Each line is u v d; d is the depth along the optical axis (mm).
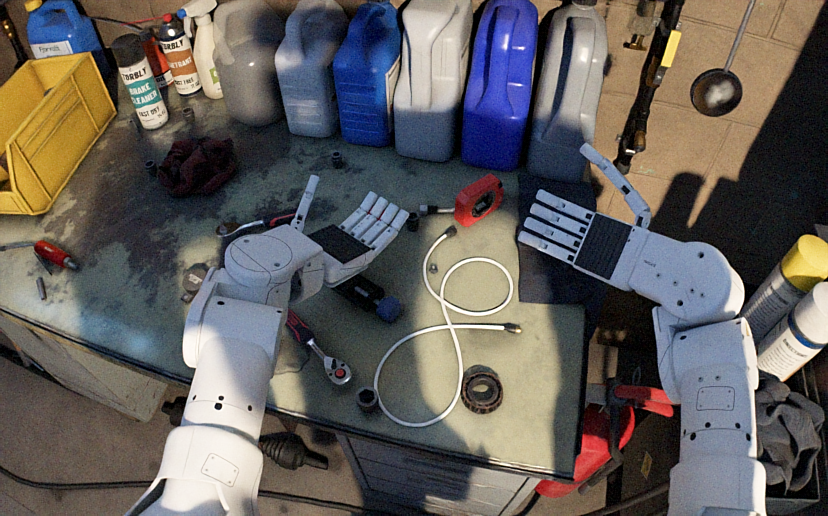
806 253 547
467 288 776
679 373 477
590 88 828
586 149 610
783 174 1038
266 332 482
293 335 720
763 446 549
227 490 365
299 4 863
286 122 1051
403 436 625
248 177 939
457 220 848
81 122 976
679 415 1018
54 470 1394
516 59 823
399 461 887
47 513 1293
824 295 504
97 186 930
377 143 981
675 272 491
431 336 721
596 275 610
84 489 1367
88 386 1245
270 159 972
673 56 831
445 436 625
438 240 828
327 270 632
